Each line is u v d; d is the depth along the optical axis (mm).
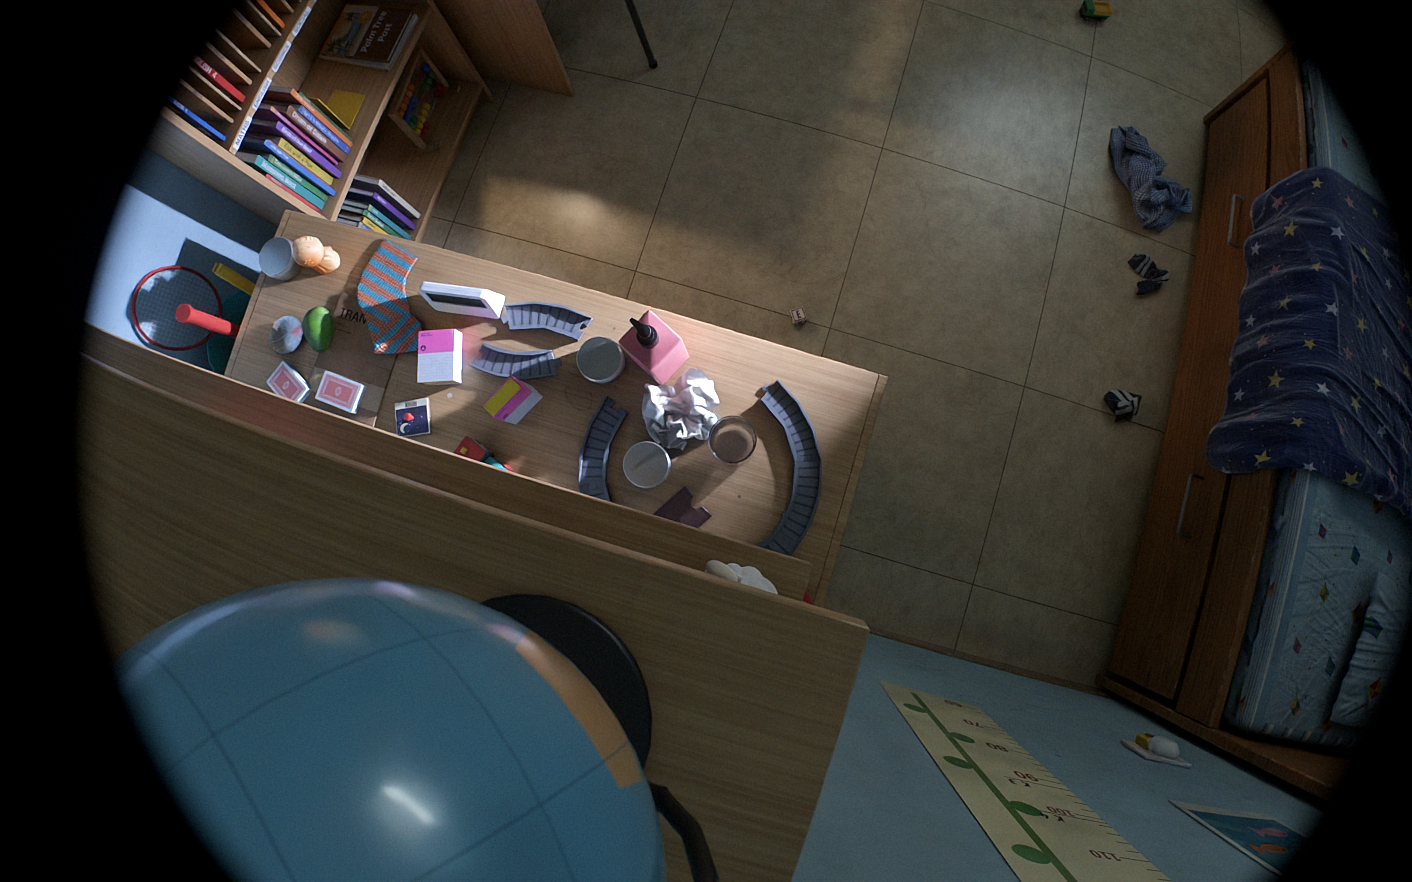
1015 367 1714
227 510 329
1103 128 1783
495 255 1732
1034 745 916
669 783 319
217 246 1262
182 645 120
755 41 1797
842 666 325
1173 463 1586
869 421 1093
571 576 328
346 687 121
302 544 328
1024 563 1667
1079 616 1655
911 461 1689
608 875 133
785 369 1100
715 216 1746
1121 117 1787
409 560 328
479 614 174
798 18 1805
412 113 1540
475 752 126
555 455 1084
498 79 1769
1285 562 1154
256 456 332
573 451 1084
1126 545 1673
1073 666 1643
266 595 146
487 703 138
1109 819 662
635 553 339
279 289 1108
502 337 1101
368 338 1095
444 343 1068
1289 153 1336
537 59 1620
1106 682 1580
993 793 664
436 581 327
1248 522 1248
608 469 1082
